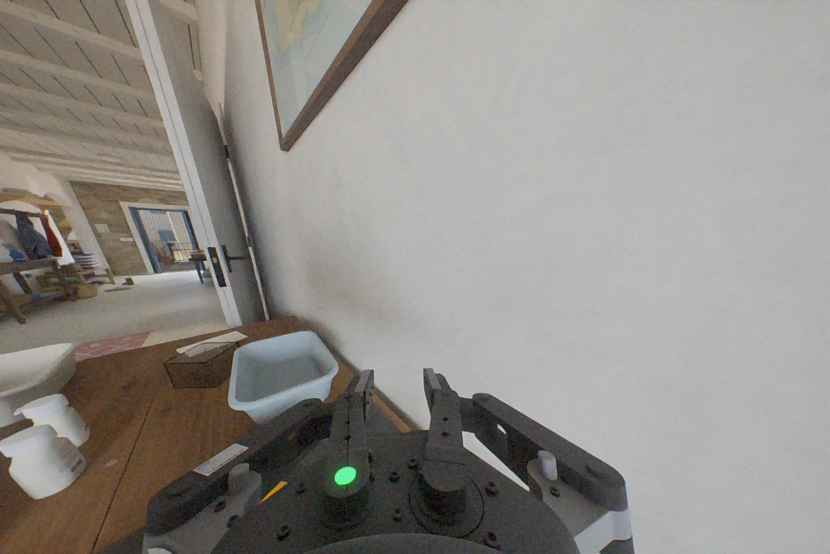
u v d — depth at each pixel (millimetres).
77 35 1197
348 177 326
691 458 118
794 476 95
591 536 53
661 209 107
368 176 287
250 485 66
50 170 3587
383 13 197
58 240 3314
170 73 578
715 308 101
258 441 78
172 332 1947
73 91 1717
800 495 95
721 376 104
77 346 432
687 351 111
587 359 145
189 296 3172
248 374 397
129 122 2172
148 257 5128
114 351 1612
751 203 89
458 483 53
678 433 120
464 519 51
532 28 129
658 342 118
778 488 99
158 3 597
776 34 78
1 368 397
